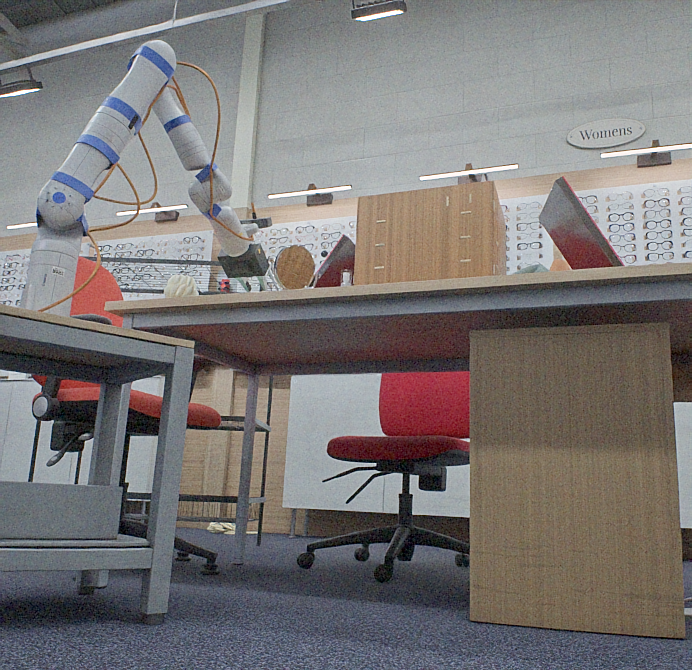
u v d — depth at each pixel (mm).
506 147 4105
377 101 4497
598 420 1393
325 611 1443
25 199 5403
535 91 4128
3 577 1691
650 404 1367
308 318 1587
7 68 4347
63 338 1193
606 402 1397
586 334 1442
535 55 4185
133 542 1237
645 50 3951
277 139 4702
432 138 4292
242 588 1727
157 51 1511
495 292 1447
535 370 1460
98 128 1436
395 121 4414
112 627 1178
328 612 1432
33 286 1341
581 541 1350
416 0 4582
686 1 3935
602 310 1555
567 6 4190
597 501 1358
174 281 1773
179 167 4940
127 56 5396
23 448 4410
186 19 3891
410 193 1611
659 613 1273
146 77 1496
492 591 1384
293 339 1985
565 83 4074
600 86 3994
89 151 1420
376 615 1421
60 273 1365
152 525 1263
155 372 1432
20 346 1408
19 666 887
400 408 2638
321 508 3625
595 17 4109
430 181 4225
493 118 4180
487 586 1390
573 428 1406
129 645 1051
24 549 1102
